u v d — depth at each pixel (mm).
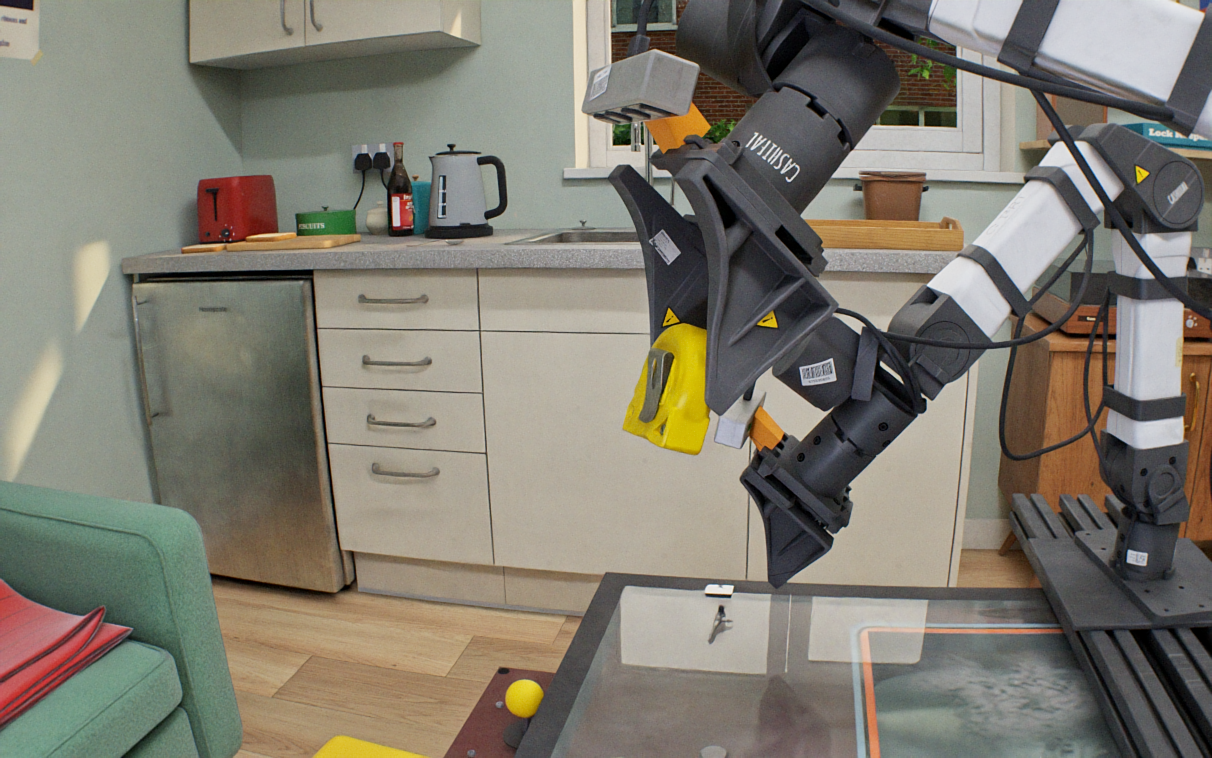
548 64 2384
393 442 2065
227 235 2242
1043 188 677
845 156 458
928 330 687
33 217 1769
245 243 2094
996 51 399
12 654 1020
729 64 474
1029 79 347
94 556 1183
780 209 429
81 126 1901
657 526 1982
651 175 2318
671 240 491
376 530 2127
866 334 692
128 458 2137
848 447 722
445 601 2206
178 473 2172
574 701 719
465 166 2193
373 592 2245
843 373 700
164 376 2116
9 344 1714
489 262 1883
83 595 1204
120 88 2028
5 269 1692
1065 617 774
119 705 1026
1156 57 351
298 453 2079
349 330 2025
